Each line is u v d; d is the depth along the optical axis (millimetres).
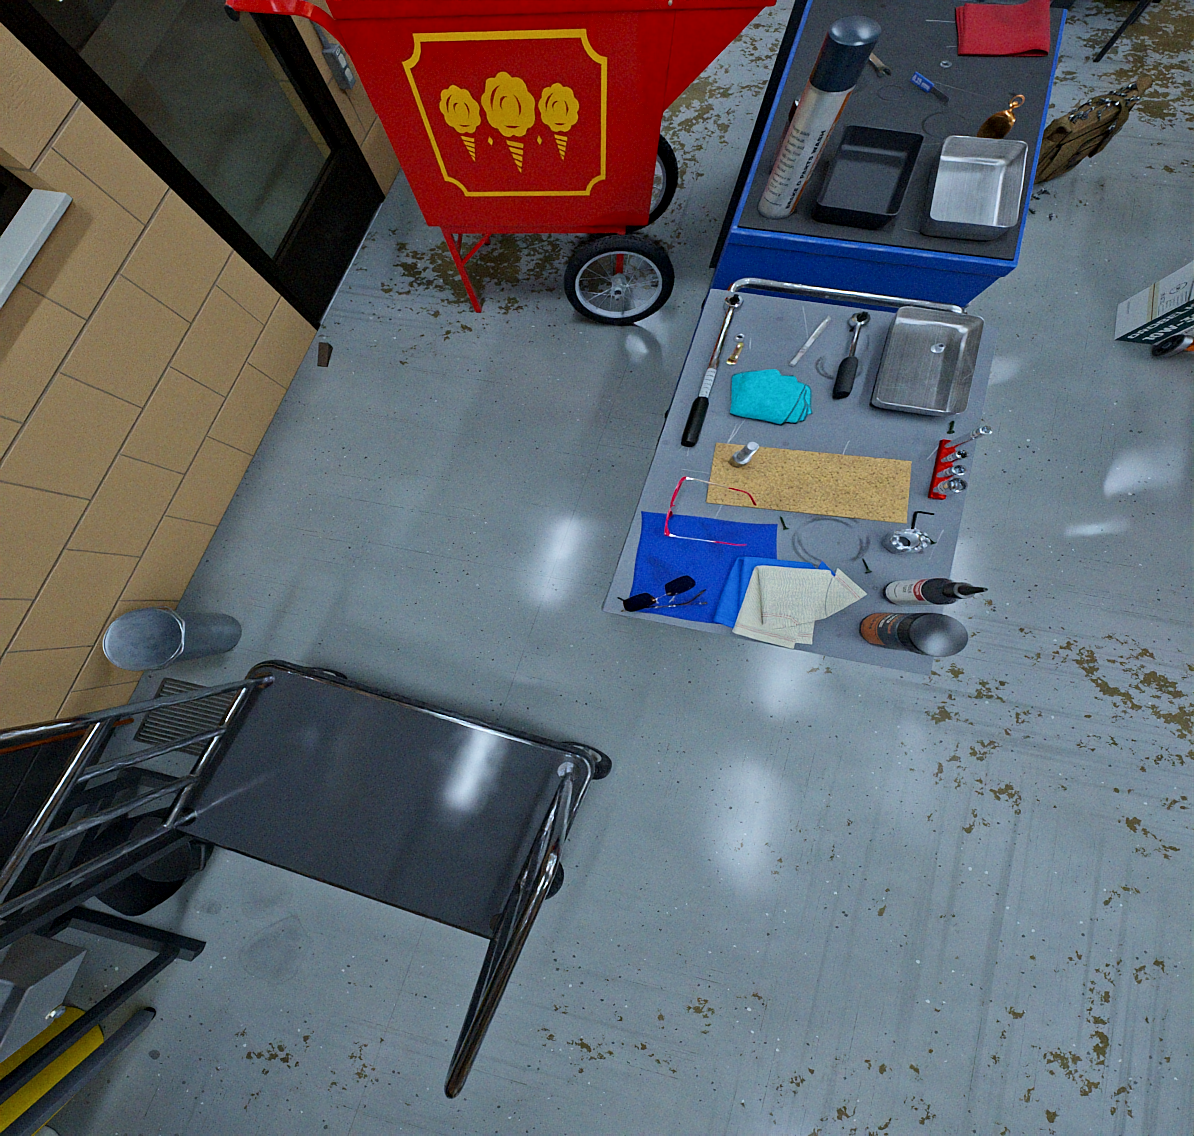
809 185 748
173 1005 1321
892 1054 1220
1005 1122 1180
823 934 1283
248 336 1490
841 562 642
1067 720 1364
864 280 791
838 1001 1249
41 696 1250
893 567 637
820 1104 1206
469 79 960
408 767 1149
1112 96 1484
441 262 1796
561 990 1284
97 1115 1275
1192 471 1496
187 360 1331
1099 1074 1191
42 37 880
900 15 812
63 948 1012
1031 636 1416
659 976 1280
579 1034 1262
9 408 1003
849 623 625
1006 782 1338
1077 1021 1216
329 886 1365
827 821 1339
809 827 1338
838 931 1282
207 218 1260
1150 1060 1192
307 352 1742
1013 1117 1182
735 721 1406
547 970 1296
